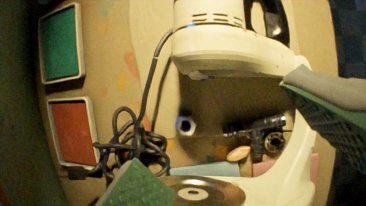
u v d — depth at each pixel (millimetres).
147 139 389
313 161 317
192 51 219
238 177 337
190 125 365
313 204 339
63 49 382
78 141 412
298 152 269
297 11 291
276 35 269
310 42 295
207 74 234
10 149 351
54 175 474
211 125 357
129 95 381
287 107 323
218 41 213
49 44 389
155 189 91
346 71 1016
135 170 91
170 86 360
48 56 395
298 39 299
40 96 437
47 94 430
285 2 292
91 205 462
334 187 1147
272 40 254
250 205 226
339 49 1005
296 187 252
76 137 412
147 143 360
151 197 84
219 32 213
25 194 365
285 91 76
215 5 215
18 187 350
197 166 368
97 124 409
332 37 283
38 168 425
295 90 65
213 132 358
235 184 302
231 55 217
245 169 358
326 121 51
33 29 411
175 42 236
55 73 397
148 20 347
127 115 389
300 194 242
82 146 412
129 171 87
